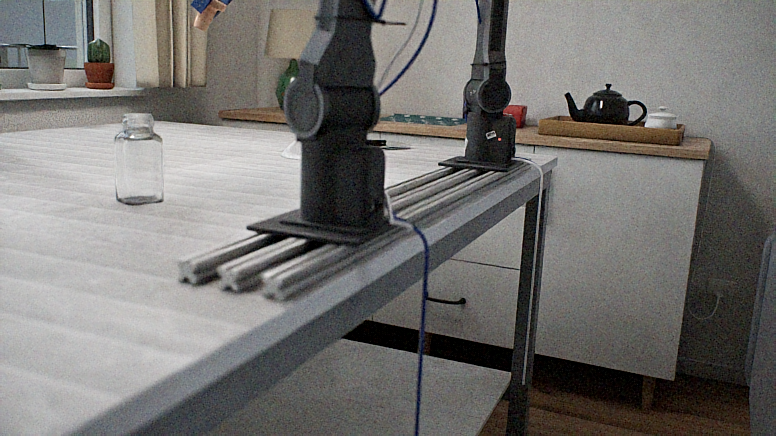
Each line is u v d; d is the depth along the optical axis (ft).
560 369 8.052
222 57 9.001
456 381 5.815
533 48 8.161
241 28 9.277
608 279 6.902
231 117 8.313
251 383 1.847
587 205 6.861
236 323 1.783
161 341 1.650
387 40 8.869
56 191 3.331
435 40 8.618
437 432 4.991
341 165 2.407
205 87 8.777
